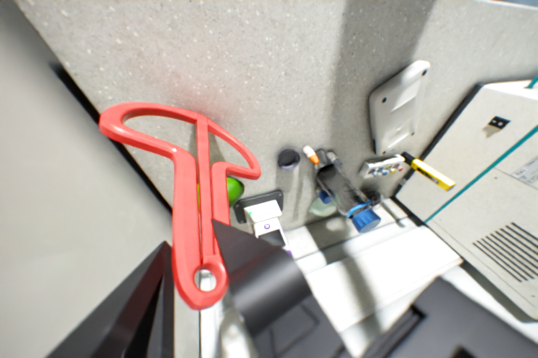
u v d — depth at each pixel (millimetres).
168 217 357
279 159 343
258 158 327
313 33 220
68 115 181
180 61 192
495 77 422
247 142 294
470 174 450
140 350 65
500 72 416
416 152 540
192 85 211
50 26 146
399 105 332
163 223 330
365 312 410
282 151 332
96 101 189
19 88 142
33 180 136
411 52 290
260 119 274
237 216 416
